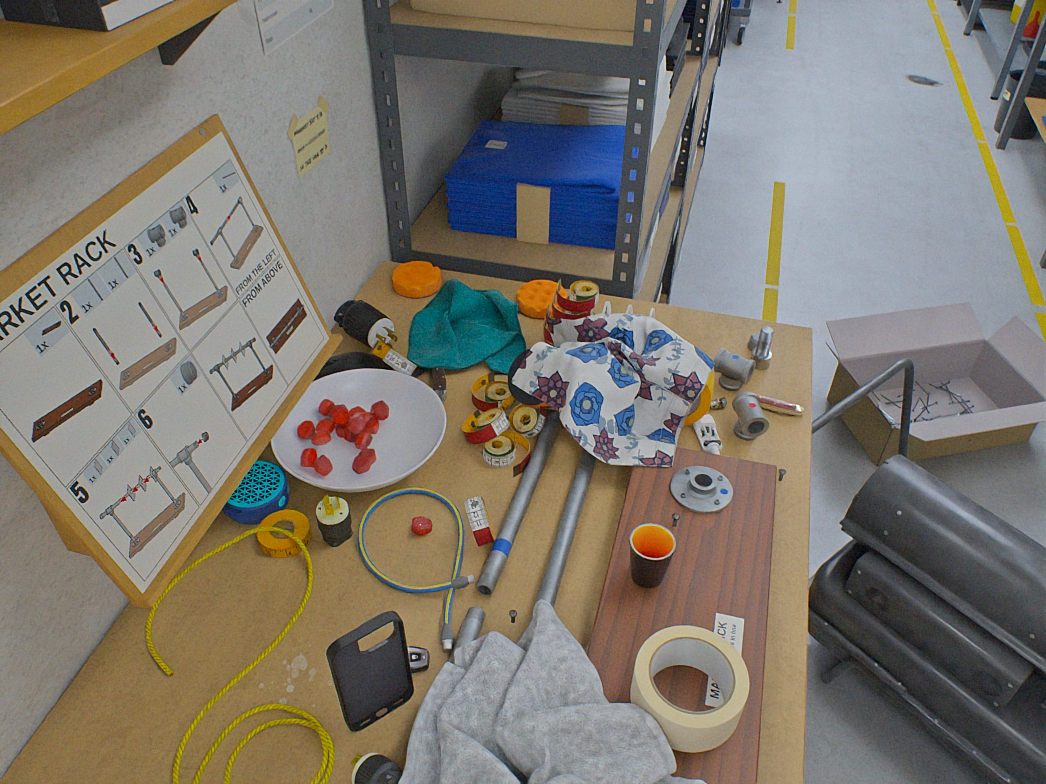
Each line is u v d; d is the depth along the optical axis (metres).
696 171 3.523
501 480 1.091
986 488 2.297
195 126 0.917
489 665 0.822
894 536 1.634
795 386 1.237
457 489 1.078
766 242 3.282
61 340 0.735
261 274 0.988
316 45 1.141
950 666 1.570
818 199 3.555
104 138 0.786
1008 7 5.564
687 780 0.746
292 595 0.953
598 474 1.100
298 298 1.050
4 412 0.681
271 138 1.074
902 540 1.623
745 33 5.200
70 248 0.749
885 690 1.666
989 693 1.522
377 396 1.188
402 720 0.840
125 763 0.802
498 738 0.767
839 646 1.754
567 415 1.079
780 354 1.295
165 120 0.867
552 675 0.817
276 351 1.004
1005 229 3.381
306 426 1.118
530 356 1.149
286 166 1.123
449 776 0.748
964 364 2.609
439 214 1.619
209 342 0.903
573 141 1.588
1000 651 1.503
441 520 1.039
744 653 0.860
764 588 0.921
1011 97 3.966
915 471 1.675
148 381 0.822
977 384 2.620
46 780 0.788
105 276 0.783
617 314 1.197
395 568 0.983
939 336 2.539
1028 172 3.778
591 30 1.235
